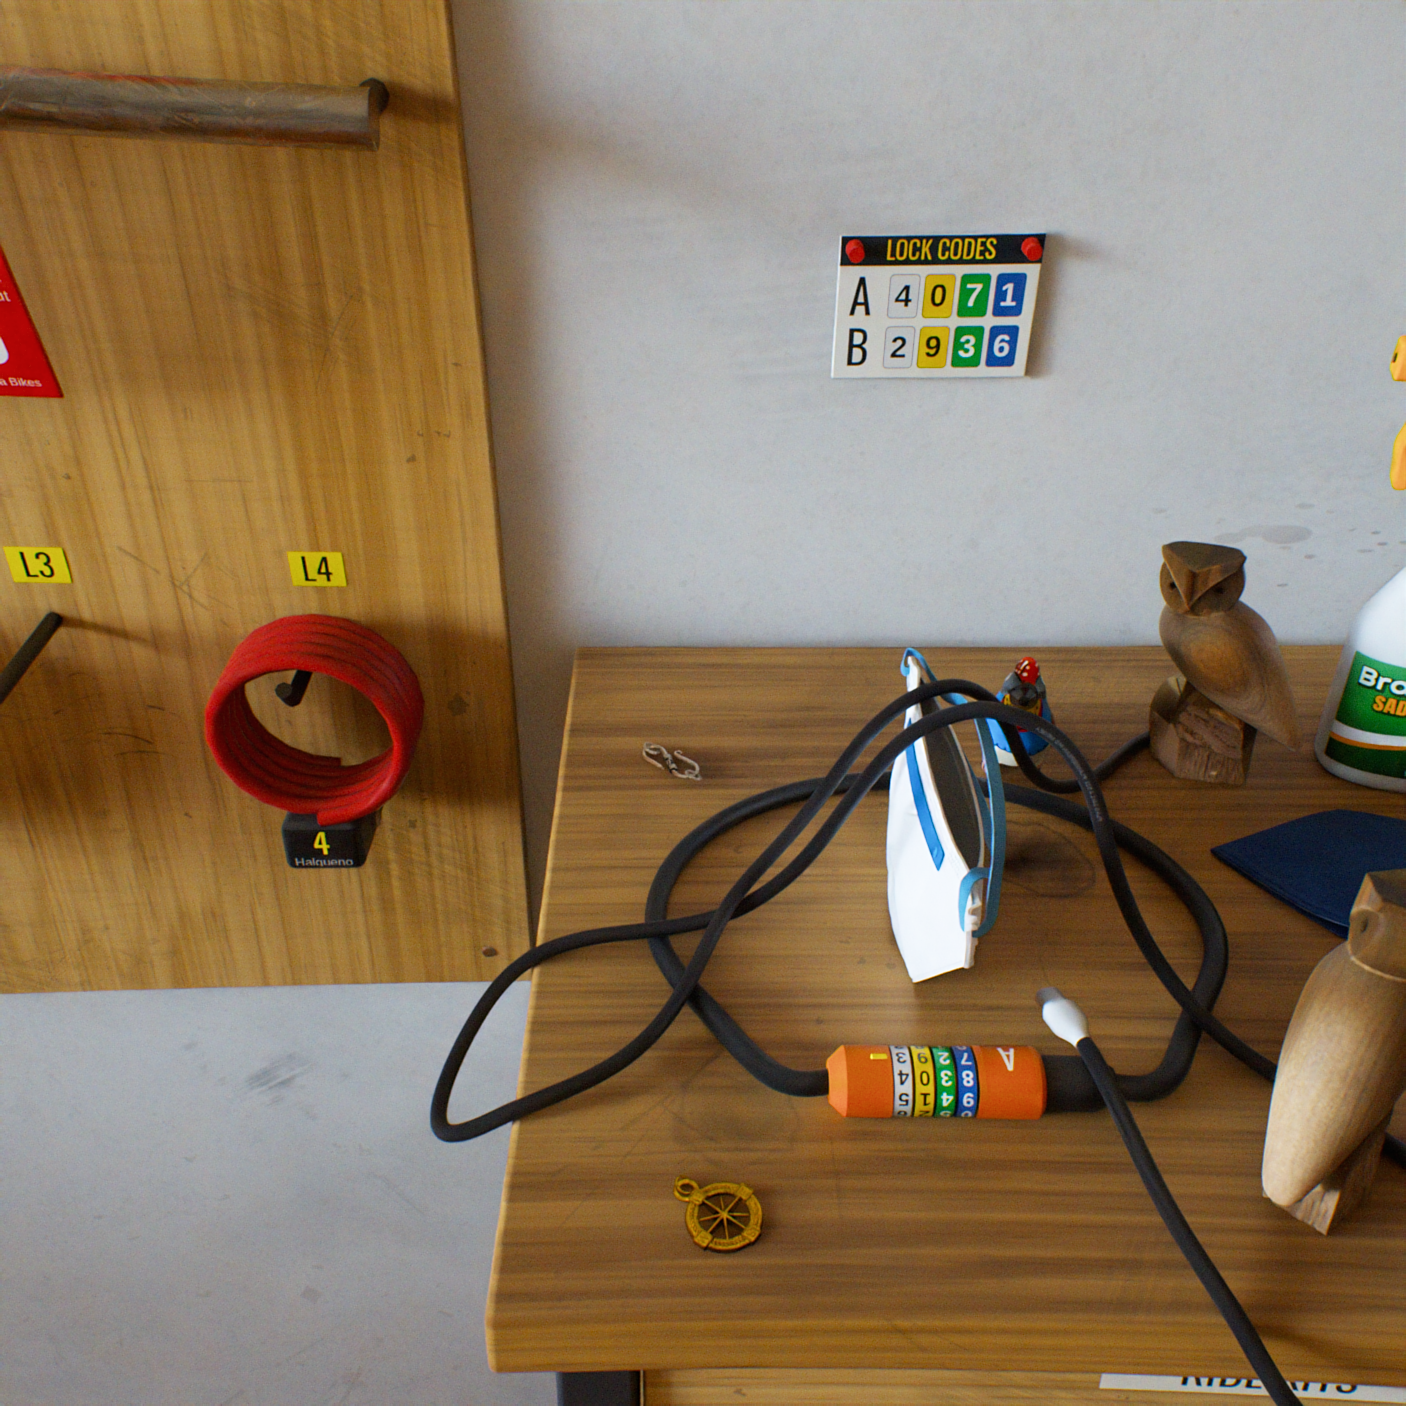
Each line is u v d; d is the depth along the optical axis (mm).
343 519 825
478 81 717
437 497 818
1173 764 763
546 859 985
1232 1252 529
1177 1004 628
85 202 732
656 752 774
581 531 848
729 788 752
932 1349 512
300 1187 1161
